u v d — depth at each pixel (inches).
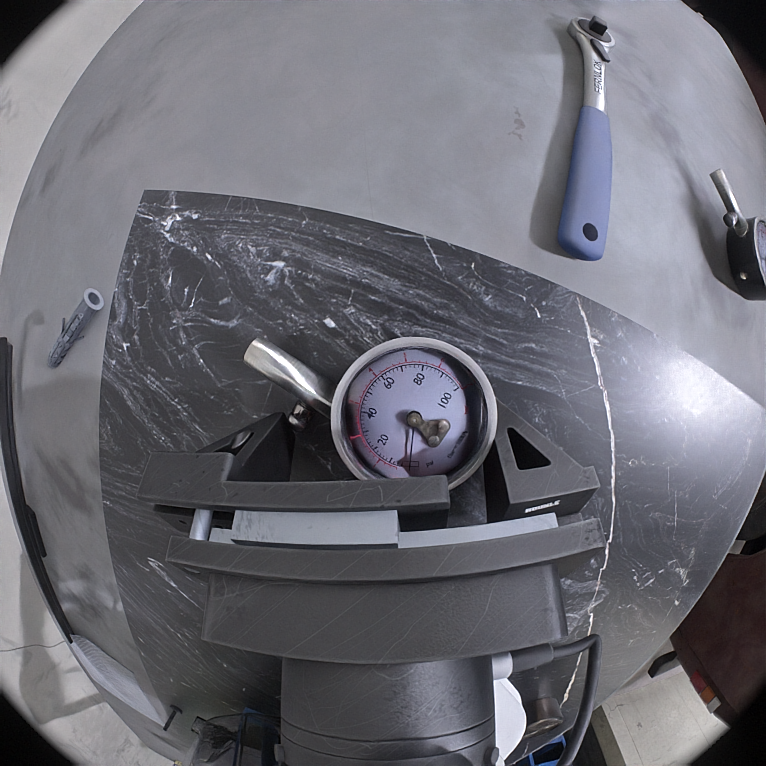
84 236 5.52
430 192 5.16
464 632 2.10
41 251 5.62
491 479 4.64
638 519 5.70
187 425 5.87
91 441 6.21
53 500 6.71
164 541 6.35
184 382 5.76
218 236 5.36
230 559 2.56
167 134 5.12
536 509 3.88
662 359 5.22
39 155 5.15
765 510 20.61
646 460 5.52
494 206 5.13
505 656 2.91
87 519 6.63
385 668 2.03
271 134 5.10
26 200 5.40
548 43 4.33
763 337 4.92
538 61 4.49
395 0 4.34
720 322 5.04
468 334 5.39
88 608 7.52
